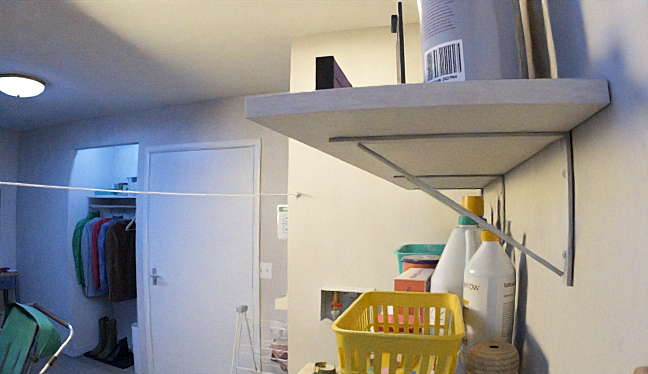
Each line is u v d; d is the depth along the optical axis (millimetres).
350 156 566
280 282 2742
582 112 271
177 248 3035
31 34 1608
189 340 2959
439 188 1388
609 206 253
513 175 701
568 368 319
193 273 2974
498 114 295
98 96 2777
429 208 1641
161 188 3119
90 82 2433
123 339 3676
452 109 287
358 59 1777
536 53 462
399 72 566
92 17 1535
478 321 574
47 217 3617
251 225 2838
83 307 3610
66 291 3468
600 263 267
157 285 3084
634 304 202
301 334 1782
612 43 228
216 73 2408
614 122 239
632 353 195
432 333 738
